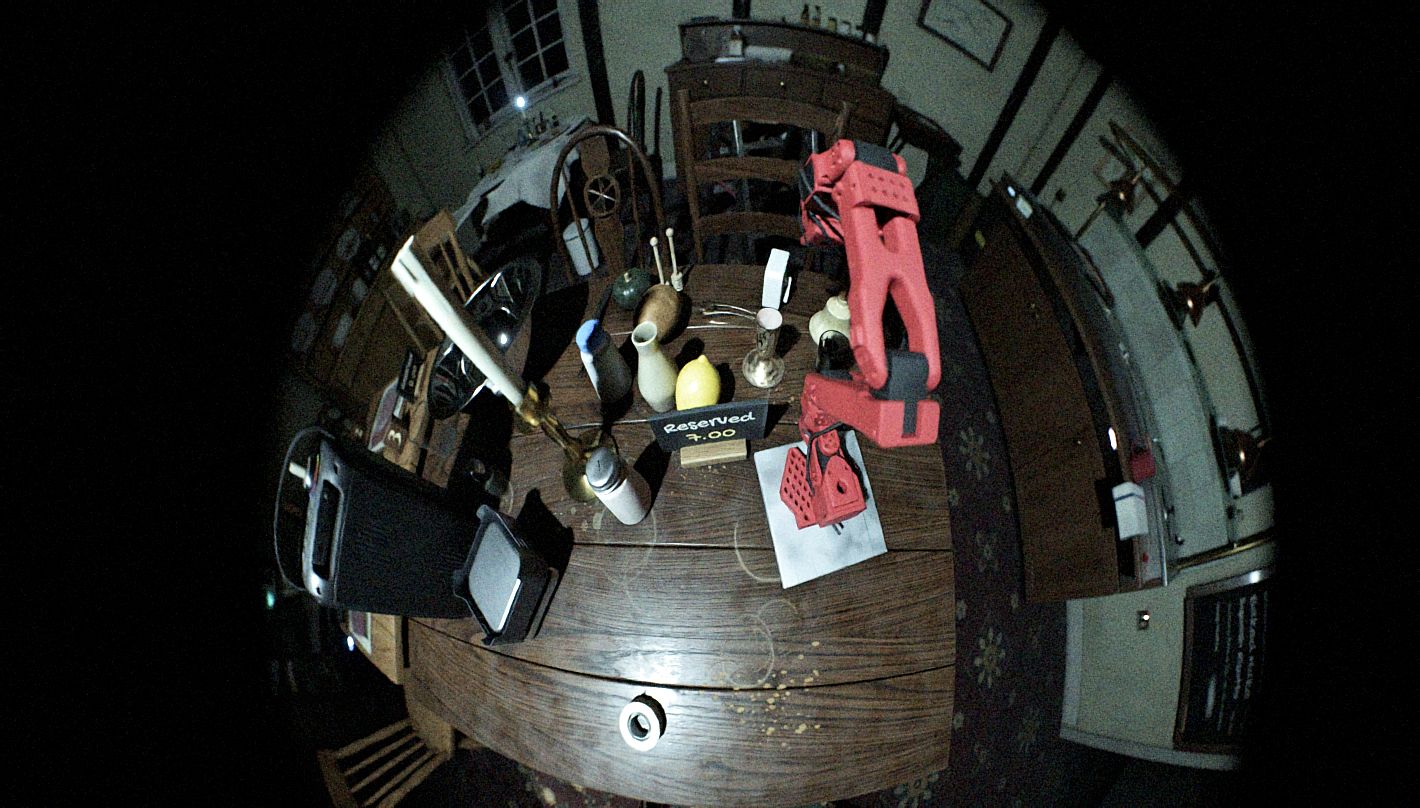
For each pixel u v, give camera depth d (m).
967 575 1.197
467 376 0.329
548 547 0.353
